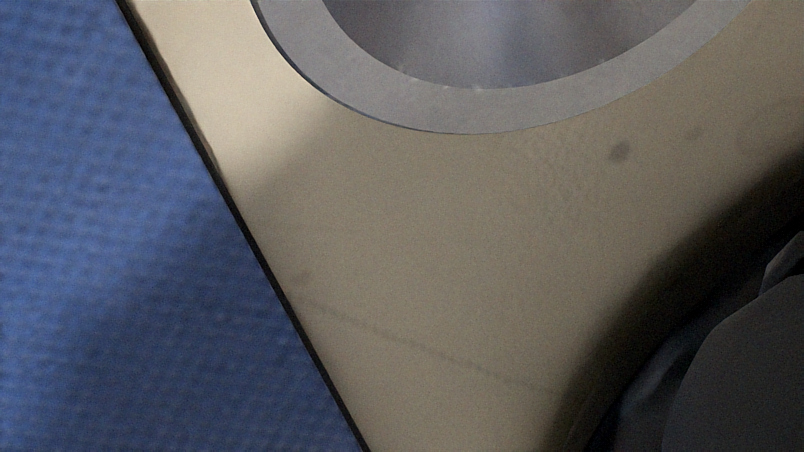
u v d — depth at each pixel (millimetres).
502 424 202
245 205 175
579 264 192
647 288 197
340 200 178
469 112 122
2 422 178
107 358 177
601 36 123
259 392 185
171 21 162
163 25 162
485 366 196
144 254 171
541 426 204
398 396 195
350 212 179
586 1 123
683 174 189
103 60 158
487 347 195
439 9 121
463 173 181
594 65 123
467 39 122
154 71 162
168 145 165
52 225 166
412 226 183
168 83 164
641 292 197
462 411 199
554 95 123
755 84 185
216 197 170
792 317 102
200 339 179
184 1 161
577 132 182
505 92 122
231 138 171
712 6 123
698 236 194
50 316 172
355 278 184
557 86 123
